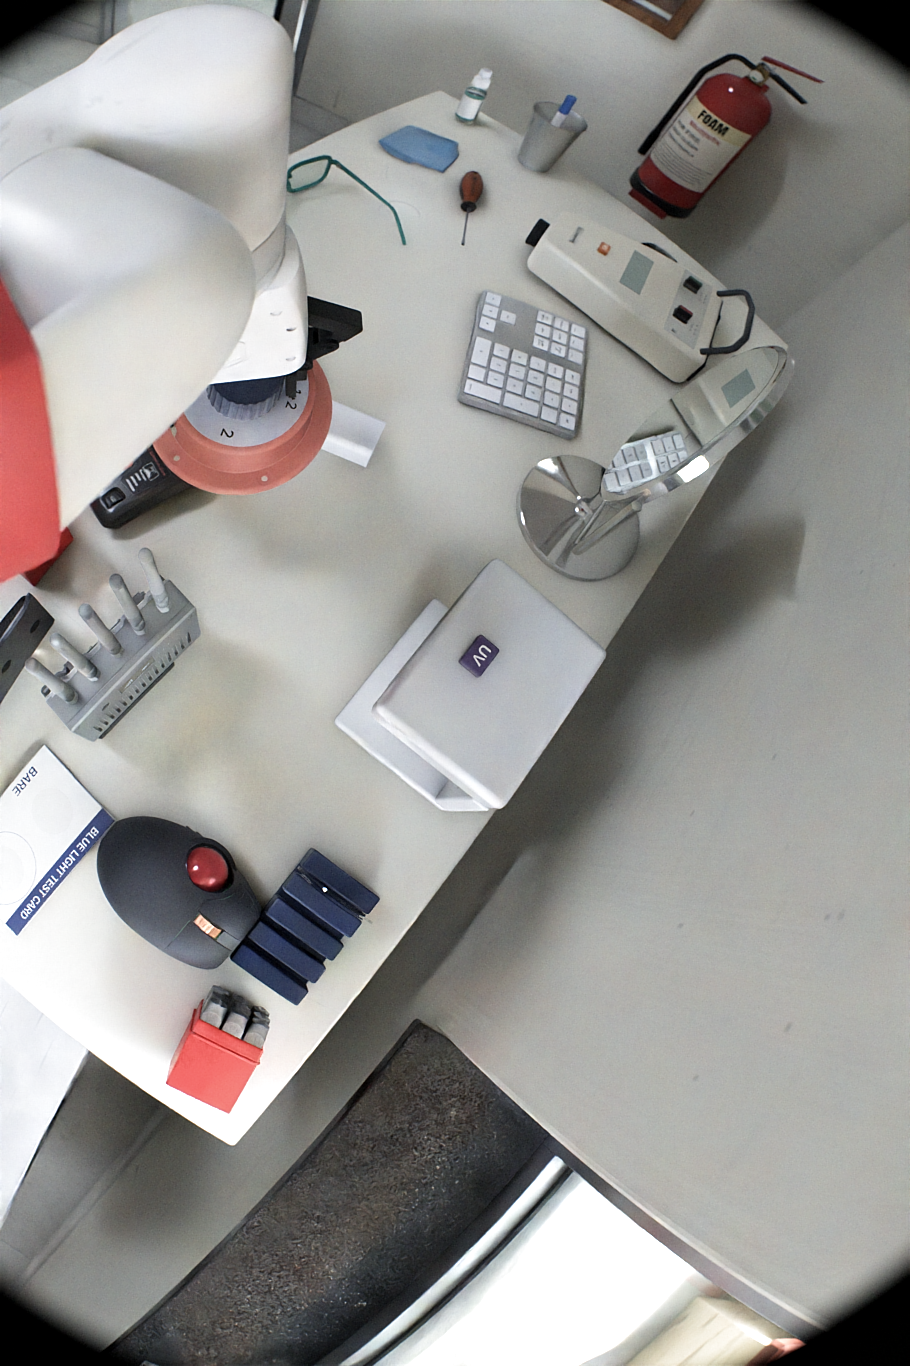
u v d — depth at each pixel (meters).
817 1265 0.128
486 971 0.523
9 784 0.454
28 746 0.464
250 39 0.133
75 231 0.123
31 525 0.129
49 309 0.127
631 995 0.351
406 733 0.416
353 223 0.633
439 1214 0.463
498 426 0.626
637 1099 0.279
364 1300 0.423
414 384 0.610
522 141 0.699
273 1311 0.397
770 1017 0.252
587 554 0.610
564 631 0.455
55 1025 0.499
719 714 0.502
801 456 0.705
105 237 0.125
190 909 0.434
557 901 0.515
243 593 0.534
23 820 0.448
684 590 0.772
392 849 0.529
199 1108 0.444
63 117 0.128
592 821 0.567
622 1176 0.242
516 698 0.437
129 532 0.516
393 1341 0.394
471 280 0.656
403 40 1.163
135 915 0.425
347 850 0.520
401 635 0.563
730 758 0.445
